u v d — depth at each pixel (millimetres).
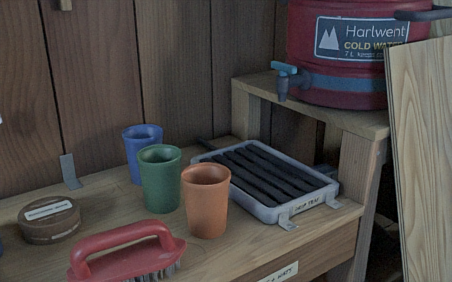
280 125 1157
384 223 1132
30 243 674
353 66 758
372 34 731
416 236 772
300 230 701
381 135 721
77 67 800
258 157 892
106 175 878
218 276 605
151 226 575
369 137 723
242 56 1010
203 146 1001
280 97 796
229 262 632
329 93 795
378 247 1023
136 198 796
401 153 730
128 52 847
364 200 766
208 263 630
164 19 867
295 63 840
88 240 545
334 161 1264
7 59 729
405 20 709
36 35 743
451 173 819
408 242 760
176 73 923
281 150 1192
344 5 730
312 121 1226
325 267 768
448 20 1187
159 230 579
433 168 785
